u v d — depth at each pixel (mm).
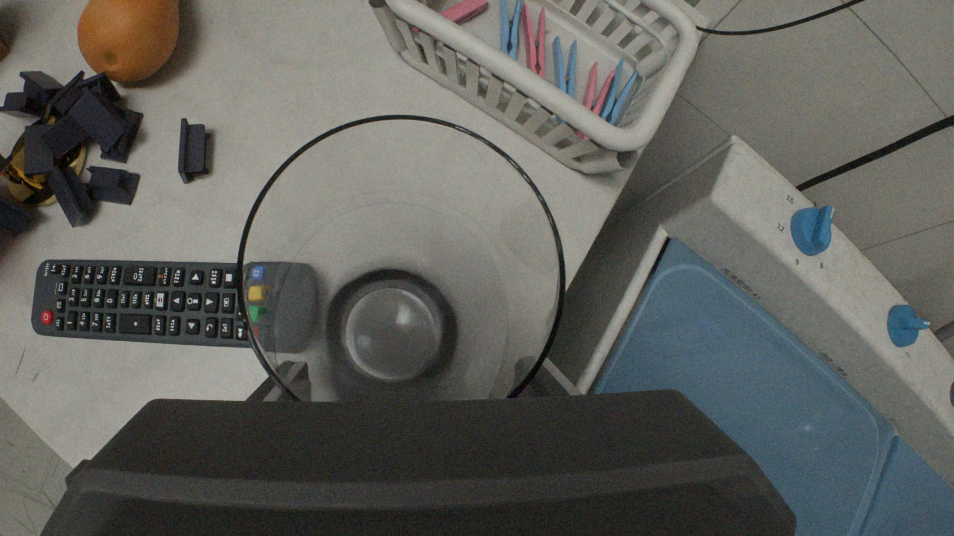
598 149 268
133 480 54
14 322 248
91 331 246
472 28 328
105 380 255
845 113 360
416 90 316
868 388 413
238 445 63
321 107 303
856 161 347
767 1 324
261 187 289
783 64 364
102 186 258
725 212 349
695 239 402
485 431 70
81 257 263
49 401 246
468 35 251
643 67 327
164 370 263
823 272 353
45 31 277
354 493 56
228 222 283
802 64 351
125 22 231
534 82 254
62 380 250
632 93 339
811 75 354
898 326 347
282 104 300
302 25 311
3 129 262
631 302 405
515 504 58
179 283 255
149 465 56
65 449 244
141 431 64
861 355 379
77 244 263
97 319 245
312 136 300
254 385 271
